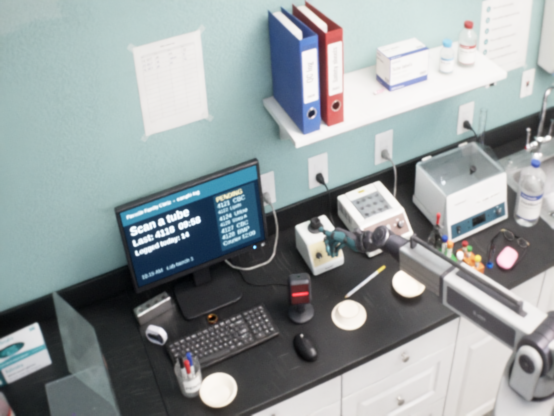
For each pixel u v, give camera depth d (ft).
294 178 7.959
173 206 6.717
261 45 6.845
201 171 7.322
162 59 6.425
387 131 8.212
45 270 7.052
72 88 6.157
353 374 6.944
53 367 6.804
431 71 7.433
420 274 6.388
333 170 8.167
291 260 7.834
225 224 7.089
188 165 7.207
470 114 8.715
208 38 6.539
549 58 8.520
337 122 6.716
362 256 7.805
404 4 7.355
